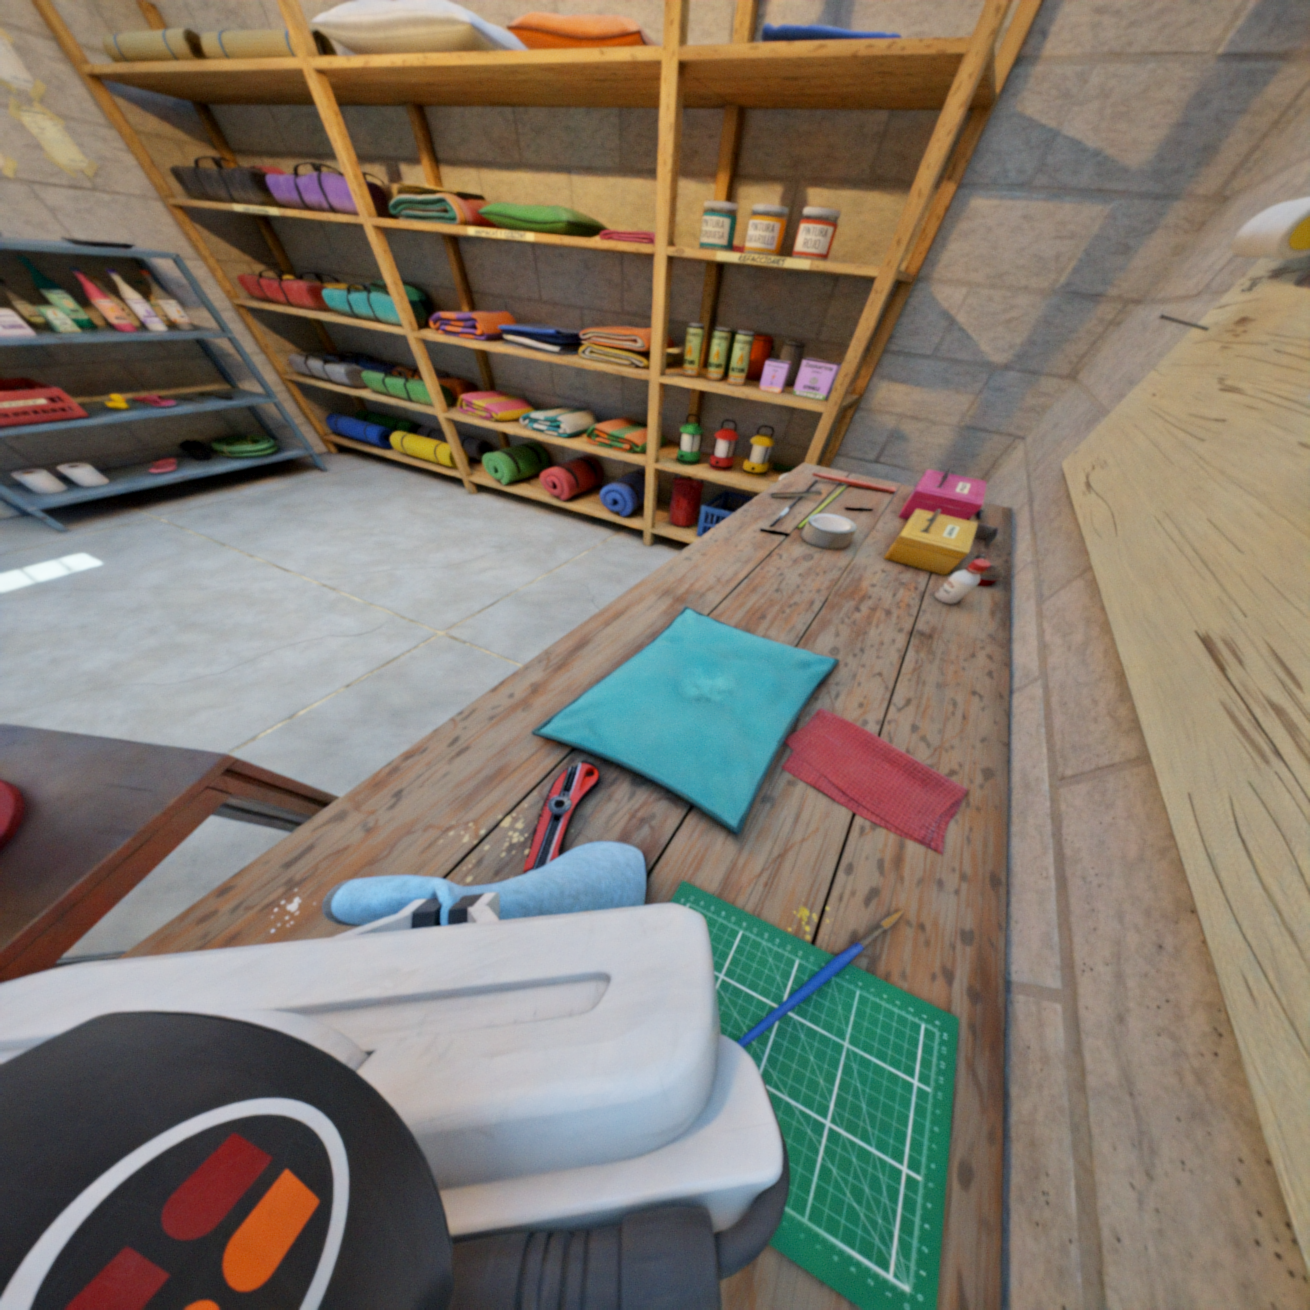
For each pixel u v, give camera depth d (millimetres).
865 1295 223
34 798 375
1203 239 1019
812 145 1246
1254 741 262
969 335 1420
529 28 1081
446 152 1630
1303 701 251
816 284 1481
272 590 1792
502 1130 68
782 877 379
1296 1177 161
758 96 1147
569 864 280
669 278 1361
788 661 543
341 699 1402
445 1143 67
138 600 1676
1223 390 520
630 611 652
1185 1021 231
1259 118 951
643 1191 64
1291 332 466
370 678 1479
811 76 1005
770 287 1540
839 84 1029
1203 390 564
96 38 1620
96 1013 99
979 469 1712
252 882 342
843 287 1458
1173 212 1086
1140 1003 253
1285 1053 181
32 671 1381
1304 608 281
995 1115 279
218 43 1429
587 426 2118
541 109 1426
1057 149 1085
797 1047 293
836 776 459
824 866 389
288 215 1713
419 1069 76
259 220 2144
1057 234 1187
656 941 116
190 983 109
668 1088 73
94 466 2162
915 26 1036
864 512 1026
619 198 1522
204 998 102
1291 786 232
